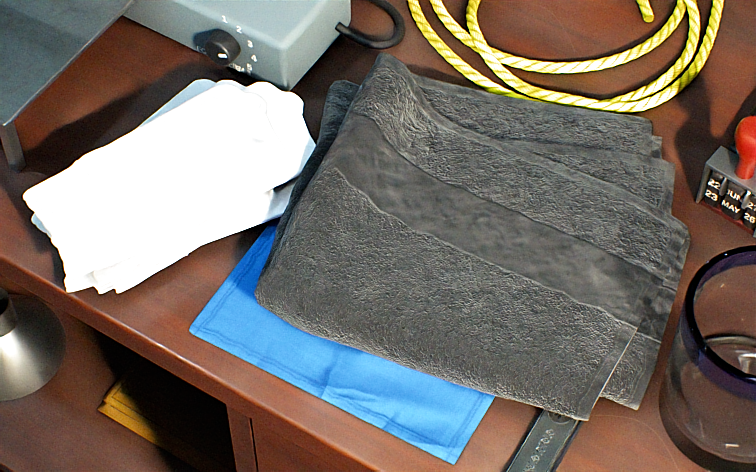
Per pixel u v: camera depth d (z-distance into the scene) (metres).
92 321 0.910
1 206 0.945
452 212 0.901
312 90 1.004
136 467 1.282
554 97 0.984
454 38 1.033
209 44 0.975
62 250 0.878
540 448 0.835
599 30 1.038
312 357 0.878
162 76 1.011
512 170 0.920
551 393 0.836
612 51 1.026
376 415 0.855
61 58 0.946
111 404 1.311
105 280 0.881
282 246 0.879
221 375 0.871
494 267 0.877
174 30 1.011
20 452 1.290
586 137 0.954
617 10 1.050
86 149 0.973
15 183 0.956
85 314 0.909
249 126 0.937
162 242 0.892
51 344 1.335
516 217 0.899
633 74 1.014
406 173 0.914
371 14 1.046
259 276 0.891
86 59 1.020
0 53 0.949
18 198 0.948
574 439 0.847
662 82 1.001
